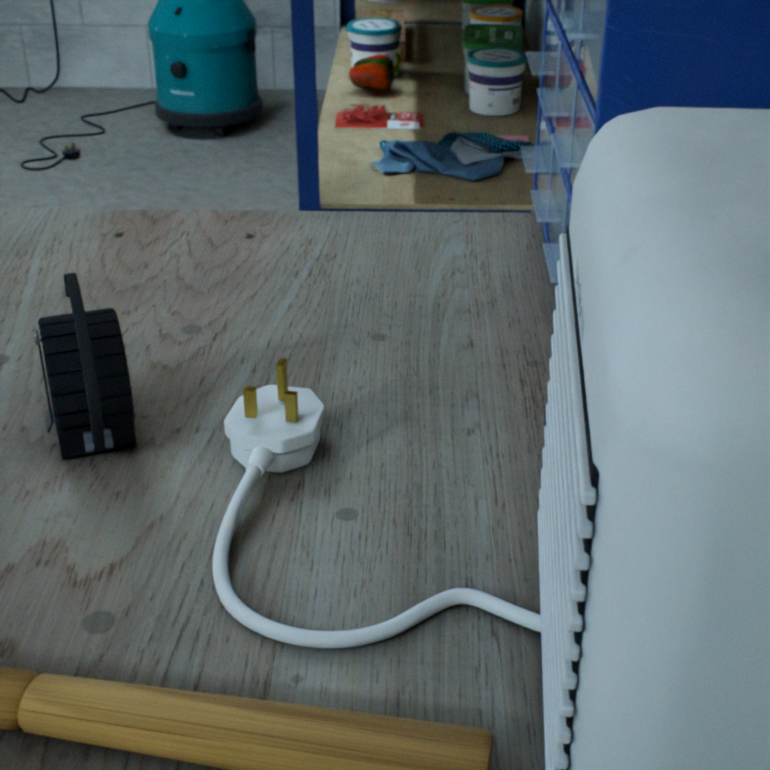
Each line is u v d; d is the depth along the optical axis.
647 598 0.306
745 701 0.314
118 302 0.795
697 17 0.615
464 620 0.522
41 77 4.358
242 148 3.794
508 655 0.503
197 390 0.695
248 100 3.872
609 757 0.339
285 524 0.582
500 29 2.454
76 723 0.447
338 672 0.494
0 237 0.890
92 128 3.966
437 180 1.987
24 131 3.936
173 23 3.693
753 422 0.276
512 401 0.683
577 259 0.399
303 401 0.639
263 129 3.960
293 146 3.812
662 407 0.283
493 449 0.640
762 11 0.612
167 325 0.766
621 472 0.297
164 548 0.566
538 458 0.632
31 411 0.674
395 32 2.463
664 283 0.310
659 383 0.284
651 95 0.635
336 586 0.541
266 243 0.881
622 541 0.305
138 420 0.666
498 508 0.593
